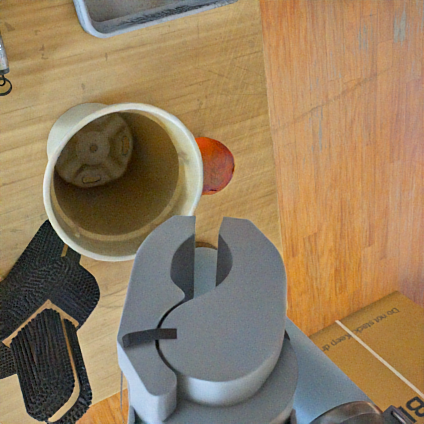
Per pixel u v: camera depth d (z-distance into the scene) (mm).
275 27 1334
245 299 200
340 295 1881
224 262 245
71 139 339
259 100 398
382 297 2004
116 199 345
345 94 1528
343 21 1425
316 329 1892
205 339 181
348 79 1512
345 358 1760
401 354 1737
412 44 1575
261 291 205
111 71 336
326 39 1422
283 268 220
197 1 339
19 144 327
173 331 184
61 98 328
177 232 248
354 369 1712
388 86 1596
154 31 339
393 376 1662
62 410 248
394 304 1955
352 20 1438
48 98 324
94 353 417
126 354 174
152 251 227
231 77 379
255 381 174
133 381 173
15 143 326
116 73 338
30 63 312
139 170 352
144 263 218
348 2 1409
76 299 300
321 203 1656
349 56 1481
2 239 346
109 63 334
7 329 287
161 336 180
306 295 1794
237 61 376
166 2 331
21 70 311
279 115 1446
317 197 1637
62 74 323
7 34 300
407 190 1829
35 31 306
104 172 359
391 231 1876
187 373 168
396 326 1853
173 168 317
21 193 340
